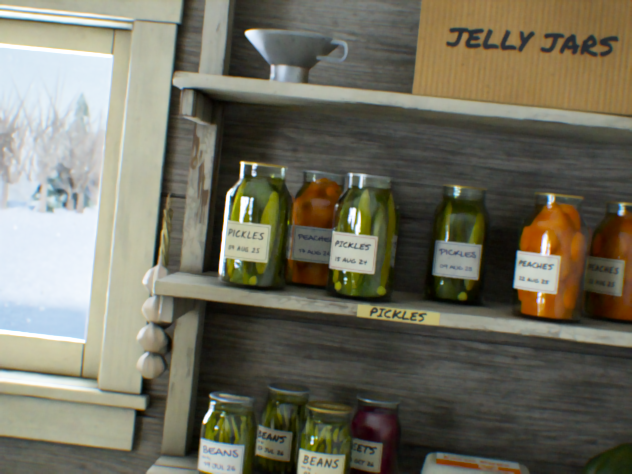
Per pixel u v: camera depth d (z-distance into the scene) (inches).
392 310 58.84
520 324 58.48
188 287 59.49
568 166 69.83
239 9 70.87
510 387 70.34
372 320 70.76
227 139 71.12
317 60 61.90
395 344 70.73
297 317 71.04
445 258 64.09
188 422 67.93
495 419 70.44
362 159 70.60
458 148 70.21
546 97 58.29
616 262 63.05
